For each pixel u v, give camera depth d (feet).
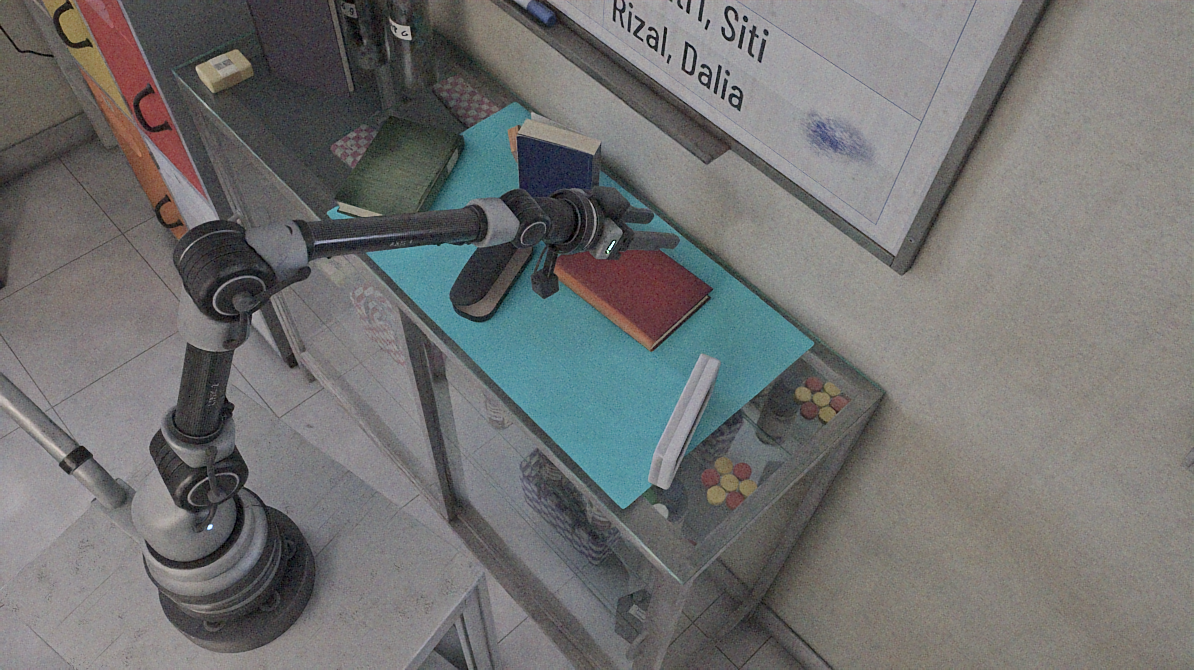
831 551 5.428
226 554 3.228
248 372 7.875
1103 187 2.802
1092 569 3.820
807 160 3.634
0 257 8.432
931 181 3.231
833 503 5.091
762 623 6.813
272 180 4.891
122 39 5.306
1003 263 3.256
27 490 7.222
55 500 7.186
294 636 3.694
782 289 4.318
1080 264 3.019
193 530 3.057
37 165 9.021
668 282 4.338
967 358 3.663
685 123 3.992
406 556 3.891
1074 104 2.720
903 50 3.005
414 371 4.980
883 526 4.840
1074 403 3.379
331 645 3.681
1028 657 4.533
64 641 3.650
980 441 3.888
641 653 4.850
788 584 6.145
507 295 4.361
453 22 5.209
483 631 4.498
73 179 8.973
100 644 3.649
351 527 3.951
